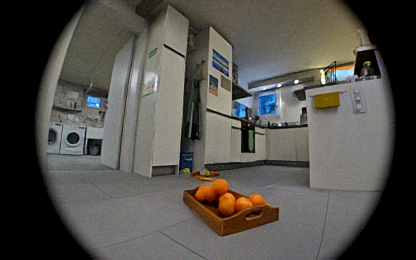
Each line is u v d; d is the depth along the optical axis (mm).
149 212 706
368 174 1011
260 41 2734
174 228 570
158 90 1750
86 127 4363
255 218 598
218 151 2263
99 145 5029
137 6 1961
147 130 1739
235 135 2670
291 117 4015
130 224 567
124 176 1568
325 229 538
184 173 1623
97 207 689
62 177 1187
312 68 3513
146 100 1852
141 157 1747
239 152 2734
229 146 2499
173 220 640
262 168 2838
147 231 529
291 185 1385
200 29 2493
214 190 754
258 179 1700
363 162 1047
